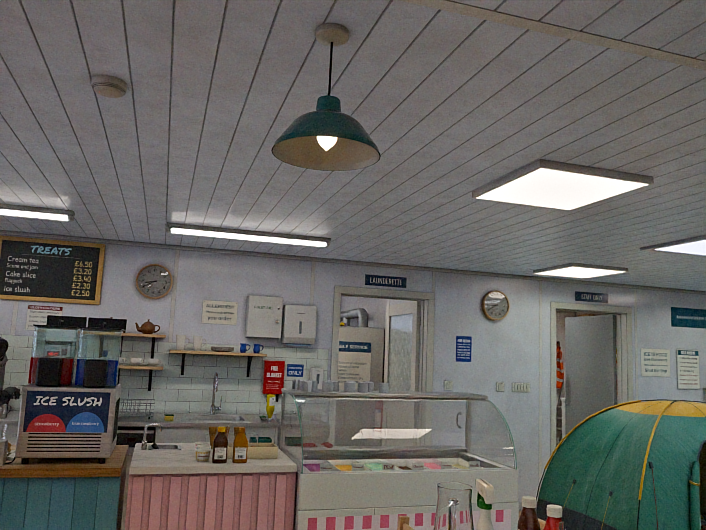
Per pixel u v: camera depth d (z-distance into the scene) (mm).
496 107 2053
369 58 1747
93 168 2995
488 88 1909
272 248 5225
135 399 4900
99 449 2887
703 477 5421
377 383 7173
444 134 2330
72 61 1839
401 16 1519
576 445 4836
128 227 4532
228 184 3193
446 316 5968
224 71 1869
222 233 4384
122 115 2270
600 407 6821
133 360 4881
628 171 2681
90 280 5029
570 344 7450
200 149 2634
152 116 2268
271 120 2261
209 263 5349
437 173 2840
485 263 5562
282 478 3029
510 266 5681
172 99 2101
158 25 1610
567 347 7504
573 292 6443
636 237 4103
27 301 4881
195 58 1790
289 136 1455
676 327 6799
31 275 4900
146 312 5143
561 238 4251
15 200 3778
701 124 2115
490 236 4290
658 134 2228
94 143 2609
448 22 1537
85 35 1677
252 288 5436
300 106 2118
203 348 5241
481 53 1689
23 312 4863
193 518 2883
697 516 4024
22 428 2800
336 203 3511
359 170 2846
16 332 4830
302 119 1486
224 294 5356
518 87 1892
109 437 2906
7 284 4840
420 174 2868
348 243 4819
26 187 3434
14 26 1640
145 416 4621
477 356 6016
